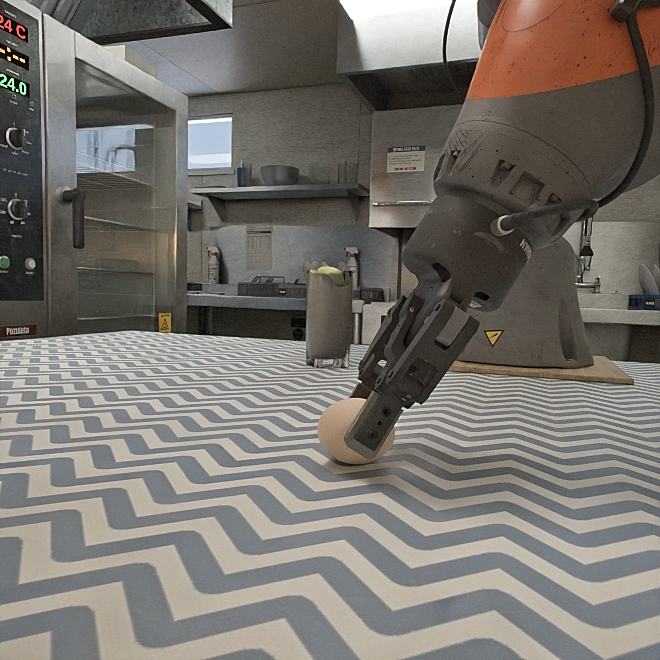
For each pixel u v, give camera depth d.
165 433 0.451
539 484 0.357
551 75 0.343
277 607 0.211
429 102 3.677
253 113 4.095
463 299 0.354
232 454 0.399
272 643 0.190
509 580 0.236
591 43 0.337
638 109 0.351
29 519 0.283
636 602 0.224
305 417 0.521
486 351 0.889
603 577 0.243
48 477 0.344
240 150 4.147
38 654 0.182
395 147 3.082
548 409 0.596
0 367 0.771
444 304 0.323
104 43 2.345
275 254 4.094
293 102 3.988
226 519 0.288
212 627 0.198
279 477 0.354
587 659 0.188
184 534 0.270
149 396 0.599
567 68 0.341
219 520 0.287
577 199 0.361
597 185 0.369
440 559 0.252
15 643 0.188
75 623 0.199
